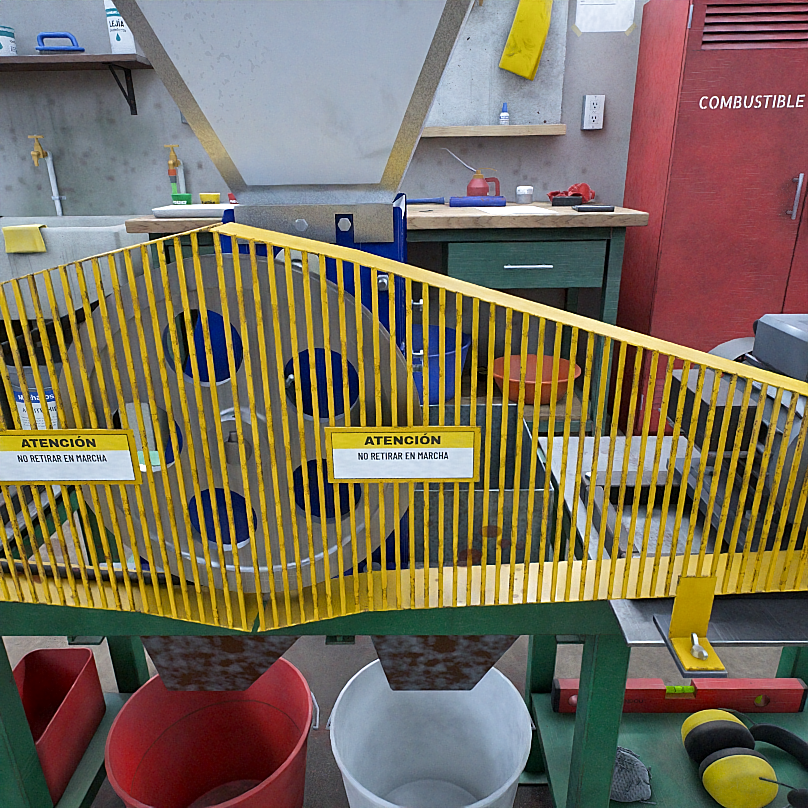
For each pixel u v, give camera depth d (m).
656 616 0.576
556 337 0.453
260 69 0.478
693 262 2.128
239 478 0.510
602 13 2.277
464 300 2.658
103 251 2.043
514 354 2.740
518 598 0.542
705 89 1.941
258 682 1.060
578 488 0.496
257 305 0.447
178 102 0.494
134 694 0.964
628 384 2.444
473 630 0.641
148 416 2.287
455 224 1.903
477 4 2.247
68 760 0.904
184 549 0.559
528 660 1.062
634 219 1.891
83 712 0.949
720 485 0.705
